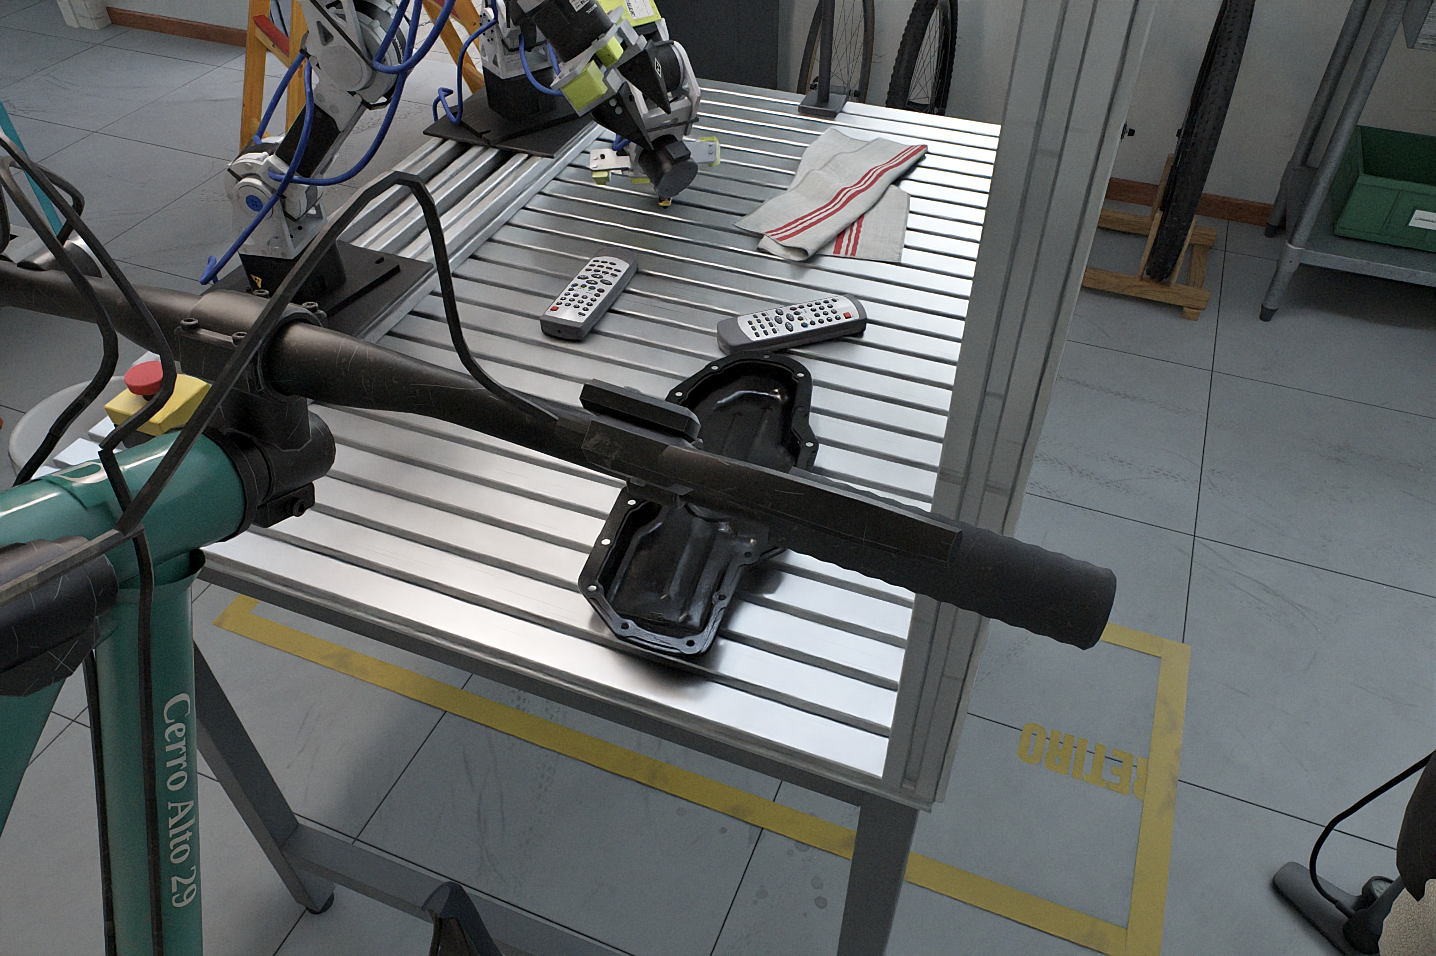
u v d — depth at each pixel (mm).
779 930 1591
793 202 1374
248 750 1337
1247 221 3120
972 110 3228
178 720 447
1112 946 1570
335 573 913
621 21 940
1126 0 373
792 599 890
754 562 880
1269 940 1578
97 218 3169
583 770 1792
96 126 3633
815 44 2609
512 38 1364
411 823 1722
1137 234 3080
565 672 837
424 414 436
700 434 1044
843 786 804
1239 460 2360
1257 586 2088
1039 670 1941
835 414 1073
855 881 896
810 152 1457
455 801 1750
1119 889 1636
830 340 1162
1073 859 1672
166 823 458
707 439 1039
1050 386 489
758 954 1565
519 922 1379
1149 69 2962
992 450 528
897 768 742
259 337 306
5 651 289
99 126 3633
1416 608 2046
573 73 833
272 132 3594
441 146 1423
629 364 1136
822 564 919
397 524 956
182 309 452
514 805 1745
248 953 1569
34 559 302
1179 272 2929
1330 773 1783
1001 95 3165
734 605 885
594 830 1712
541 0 852
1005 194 436
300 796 1758
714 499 410
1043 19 387
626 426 384
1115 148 408
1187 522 2219
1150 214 2990
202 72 3971
